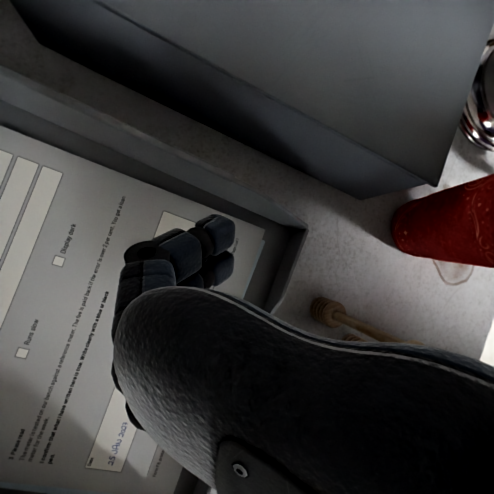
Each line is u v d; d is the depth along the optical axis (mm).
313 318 248
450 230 199
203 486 207
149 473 210
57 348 192
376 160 180
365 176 207
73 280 194
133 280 95
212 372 50
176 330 54
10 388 186
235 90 162
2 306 184
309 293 247
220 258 142
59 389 193
